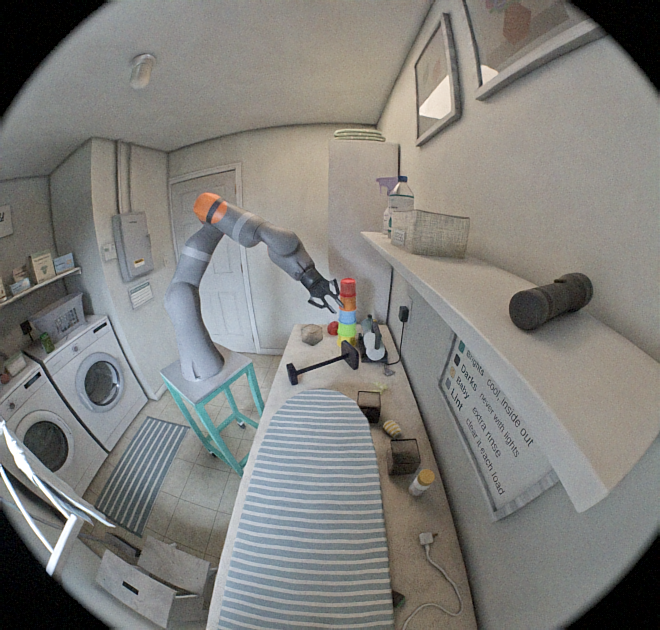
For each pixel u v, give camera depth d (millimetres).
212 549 645
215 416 1597
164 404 1603
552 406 63
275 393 789
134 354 1396
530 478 194
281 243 683
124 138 844
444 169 519
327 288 753
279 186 1714
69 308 854
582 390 66
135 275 1338
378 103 1077
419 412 706
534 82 129
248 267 2042
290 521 305
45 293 837
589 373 75
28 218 510
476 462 342
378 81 804
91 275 1054
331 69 706
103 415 1002
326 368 940
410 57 517
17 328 523
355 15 316
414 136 700
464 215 457
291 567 216
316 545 262
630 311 98
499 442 293
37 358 548
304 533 284
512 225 297
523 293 122
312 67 681
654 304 67
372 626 108
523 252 279
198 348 848
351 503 349
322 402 623
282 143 1536
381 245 494
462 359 471
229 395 1349
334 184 1001
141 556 348
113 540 371
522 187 252
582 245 161
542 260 238
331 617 128
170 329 1928
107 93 332
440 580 211
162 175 1491
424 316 754
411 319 898
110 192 954
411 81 588
